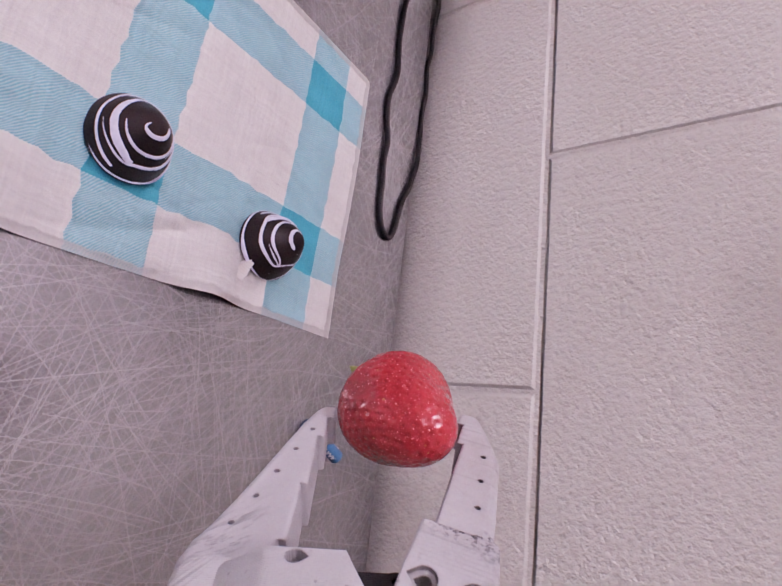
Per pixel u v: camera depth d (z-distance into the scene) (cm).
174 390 27.9
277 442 33.8
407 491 42.8
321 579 9.7
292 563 10.0
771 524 29.3
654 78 40.8
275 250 31.4
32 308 22.5
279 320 34.4
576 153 42.8
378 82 45.8
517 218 44.2
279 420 34.0
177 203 28.5
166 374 27.5
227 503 30.3
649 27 42.3
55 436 23.0
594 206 40.6
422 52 52.8
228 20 32.1
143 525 26.1
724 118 37.0
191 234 28.8
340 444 39.0
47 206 23.1
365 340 42.3
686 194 37.0
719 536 30.5
